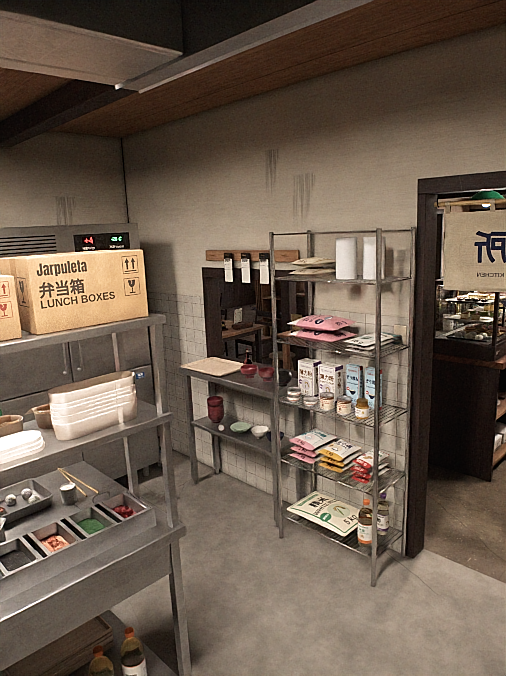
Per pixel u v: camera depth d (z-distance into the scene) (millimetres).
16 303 1259
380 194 2502
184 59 180
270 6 145
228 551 2910
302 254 2931
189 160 3491
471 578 2573
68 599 1455
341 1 137
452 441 3685
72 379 3251
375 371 2311
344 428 2941
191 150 3456
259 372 3088
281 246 3034
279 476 2919
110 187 4032
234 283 12053
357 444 2894
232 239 3329
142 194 3971
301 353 7434
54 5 142
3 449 1283
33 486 1971
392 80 2341
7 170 3467
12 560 1475
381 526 2711
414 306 2484
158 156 3734
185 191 3584
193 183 3505
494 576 2576
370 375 2584
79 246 3162
